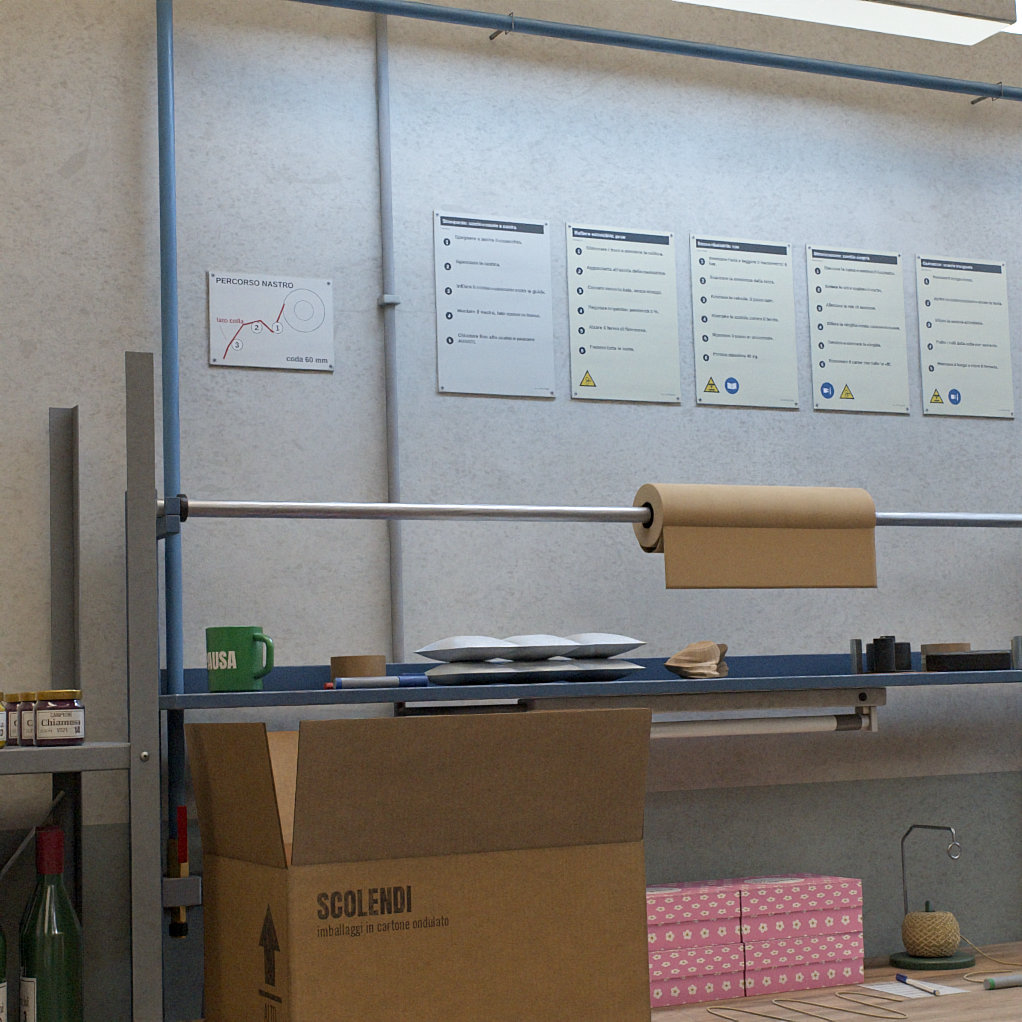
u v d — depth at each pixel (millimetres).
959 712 3377
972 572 3422
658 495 2884
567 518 2844
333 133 2962
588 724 2224
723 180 3274
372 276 2966
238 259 2872
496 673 2711
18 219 2732
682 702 2878
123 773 2716
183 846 2678
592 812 2244
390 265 2956
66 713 2263
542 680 2776
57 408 2706
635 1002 2253
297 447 2883
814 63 3282
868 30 3445
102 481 2746
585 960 2230
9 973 2620
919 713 3339
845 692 3010
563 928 2222
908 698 3332
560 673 2763
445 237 3024
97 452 2748
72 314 2752
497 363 3042
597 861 2251
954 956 3091
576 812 2234
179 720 2712
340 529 2899
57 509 2691
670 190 3224
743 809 3161
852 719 3031
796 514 2976
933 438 3415
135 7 2842
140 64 2836
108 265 2783
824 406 3313
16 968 2624
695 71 3271
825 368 3322
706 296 3229
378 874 2129
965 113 3525
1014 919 3383
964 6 3106
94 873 2684
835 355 3335
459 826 2169
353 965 2106
